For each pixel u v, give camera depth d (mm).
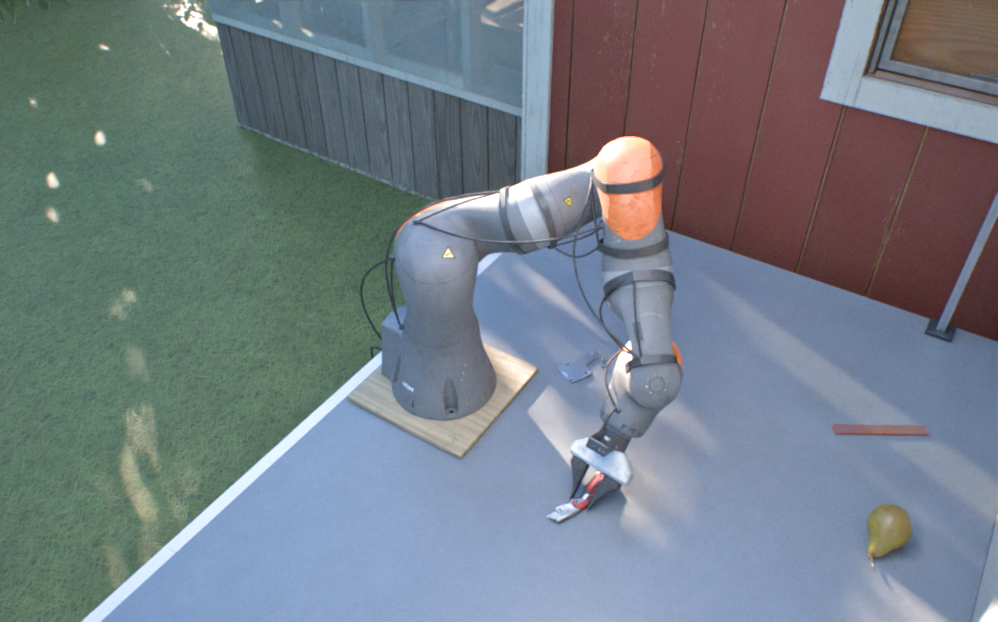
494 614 1495
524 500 1685
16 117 4541
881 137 2124
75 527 2501
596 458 1645
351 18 4168
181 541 1624
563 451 1782
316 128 4072
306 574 1562
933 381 1928
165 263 3508
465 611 1501
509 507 1673
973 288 2197
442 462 1763
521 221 1590
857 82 2069
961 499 1675
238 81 4237
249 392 2924
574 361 1986
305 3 3813
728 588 1529
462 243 1627
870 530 1578
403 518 1655
